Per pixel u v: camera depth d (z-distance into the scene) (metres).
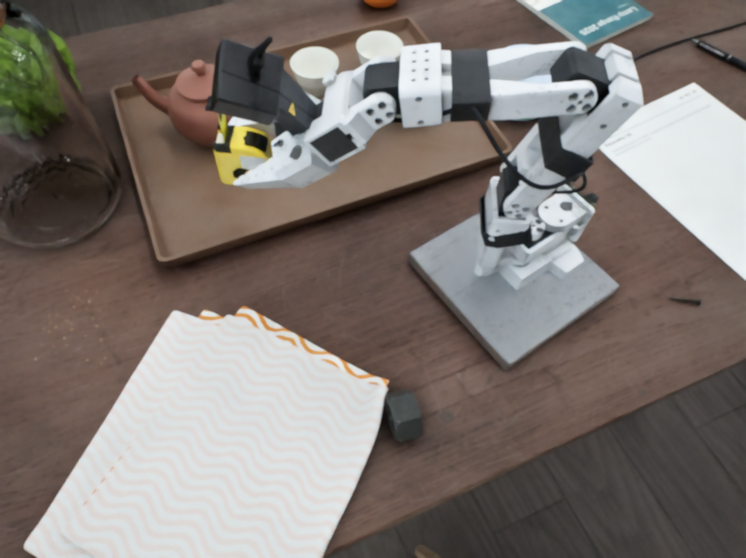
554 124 0.414
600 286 0.570
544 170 0.417
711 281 0.598
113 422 0.502
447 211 0.644
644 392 0.529
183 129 0.643
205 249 0.583
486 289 0.566
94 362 0.535
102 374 0.529
